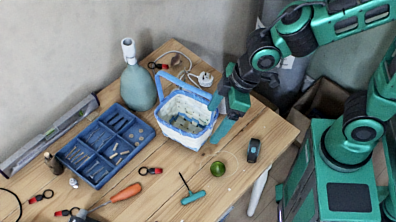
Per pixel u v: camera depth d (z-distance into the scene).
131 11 1.242
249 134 1.314
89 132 1.261
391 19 0.731
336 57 2.030
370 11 0.722
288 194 1.657
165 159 1.250
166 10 1.371
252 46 0.794
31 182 1.180
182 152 1.265
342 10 0.712
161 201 1.191
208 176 1.238
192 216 1.179
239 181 1.240
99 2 1.121
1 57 0.991
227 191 1.222
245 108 0.897
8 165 1.142
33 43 1.037
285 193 1.720
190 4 1.456
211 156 1.268
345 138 1.141
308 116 2.193
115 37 1.261
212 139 1.004
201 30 1.625
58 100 1.243
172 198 1.198
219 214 1.189
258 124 1.333
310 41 0.768
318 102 2.247
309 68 2.215
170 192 1.205
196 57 1.428
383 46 1.802
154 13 1.333
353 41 1.891
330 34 0.755
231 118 0.919
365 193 1.224
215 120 1.214
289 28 0.741
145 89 1.233
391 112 1.000
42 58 1.091
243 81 0.859
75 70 1.217
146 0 1.263
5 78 1.039
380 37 1.780
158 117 1.169
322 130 1.308
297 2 0.748
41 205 1.154
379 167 2.197
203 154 1.268
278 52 0.796
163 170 1.233
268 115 1.351
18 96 1.110
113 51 1.295
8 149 1.210
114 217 1.158
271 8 1.655
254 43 0.791
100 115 1.257
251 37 0.802
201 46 1.706
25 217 1.135
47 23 1.032
